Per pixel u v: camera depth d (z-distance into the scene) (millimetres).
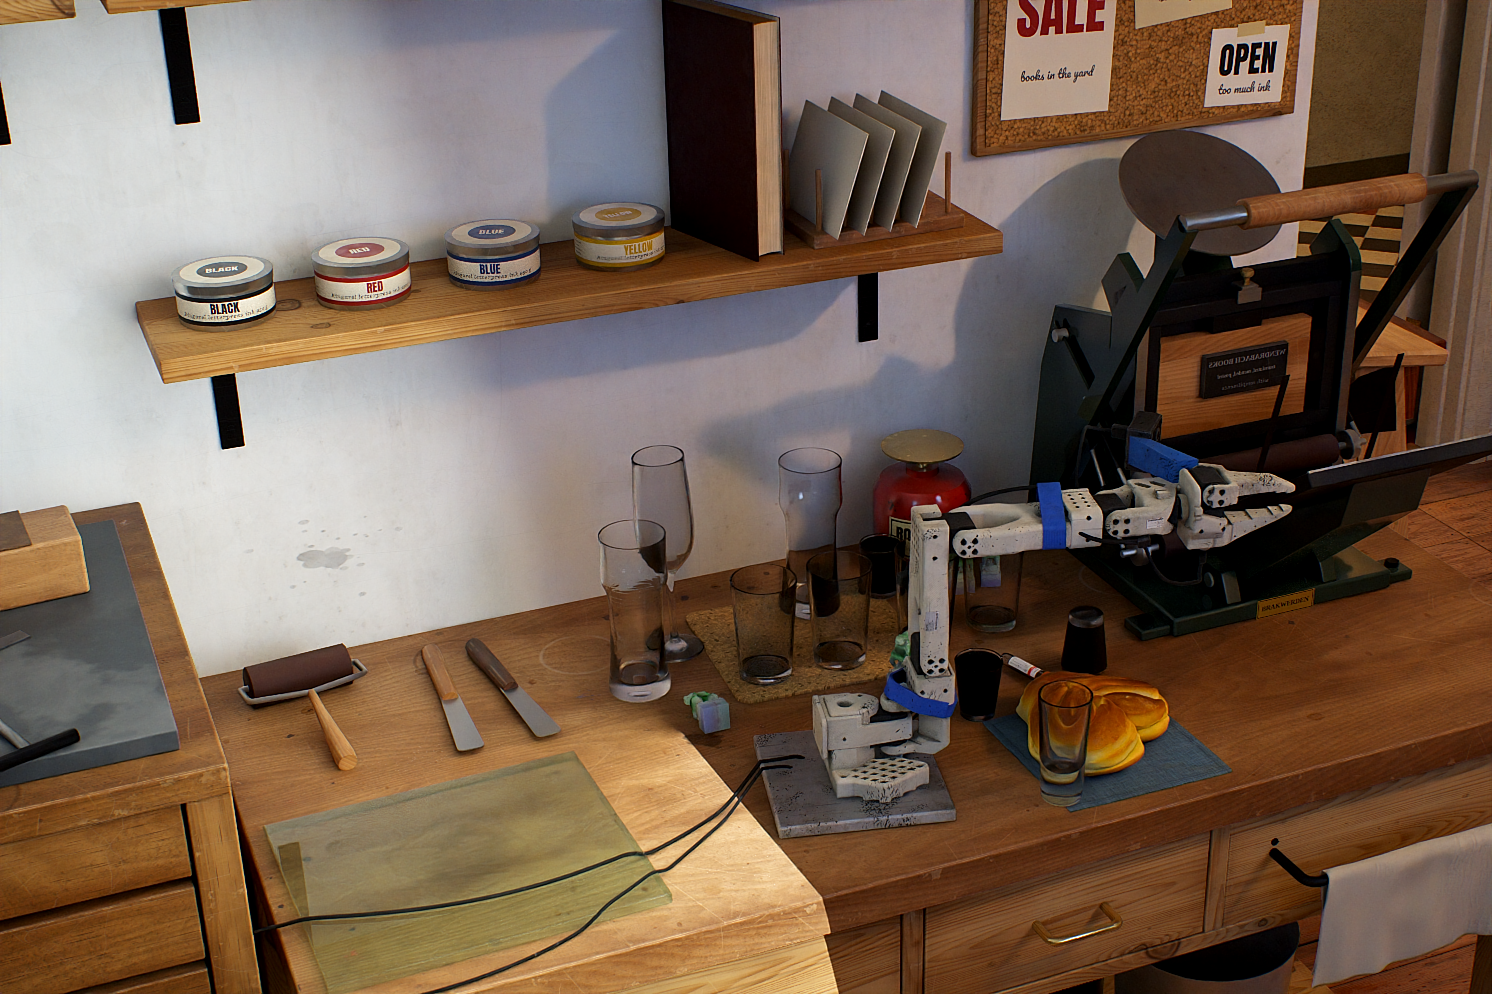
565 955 1681
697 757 1948
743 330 2195
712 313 2173
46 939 1581
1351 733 1961
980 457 2374
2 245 1874
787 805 1849
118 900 1598
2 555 1750
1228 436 2198
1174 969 2467
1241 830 1935
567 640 2159
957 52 2165
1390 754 1941
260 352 1827
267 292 1873
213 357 1812
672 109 2045
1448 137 4355
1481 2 4085
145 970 1624
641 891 1758
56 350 1929
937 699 1849
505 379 2112
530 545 2196
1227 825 1897
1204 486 1813
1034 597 2223
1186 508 1824
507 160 2024
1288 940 2348
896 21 2125
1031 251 2294
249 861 1861
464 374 2093
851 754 1864
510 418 2131
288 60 1908
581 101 2030
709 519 2268
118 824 1567
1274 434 2234
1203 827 1884
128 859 1581
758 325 2199
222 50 1882
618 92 2041
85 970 1604
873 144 2027
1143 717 1929
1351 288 2175
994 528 1791
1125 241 2336
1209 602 2157
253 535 2073
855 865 1785
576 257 2007
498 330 1904
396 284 1907
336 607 2138
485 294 1934
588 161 2056
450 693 2035
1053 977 1915
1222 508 1824
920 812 1834
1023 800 1870
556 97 2019
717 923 1716
